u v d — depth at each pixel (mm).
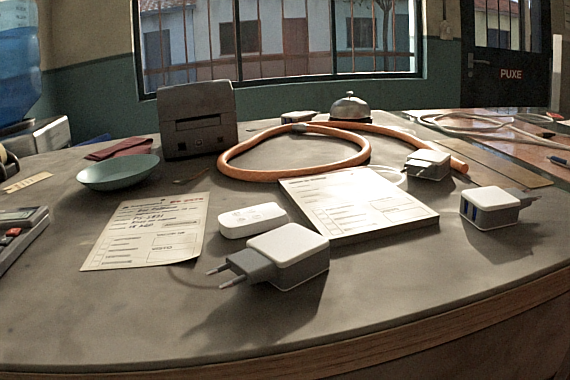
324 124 677
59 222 348
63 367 167
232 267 243
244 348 194
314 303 231
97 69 1630
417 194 385
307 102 1991
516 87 2314
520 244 278
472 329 233
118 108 1731
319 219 323
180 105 509
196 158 542
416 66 2144
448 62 2117
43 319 202
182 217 353
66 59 1557
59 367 166
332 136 626
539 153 507
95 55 1602
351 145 569
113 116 1737
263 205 345
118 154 580
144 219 351
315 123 677
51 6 1426
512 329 286
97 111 1702
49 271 259
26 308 210
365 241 301
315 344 201
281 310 226
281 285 241
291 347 198
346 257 280
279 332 207
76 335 193
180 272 266
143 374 177
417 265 264
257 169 481
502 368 308
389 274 256
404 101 2132
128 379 176
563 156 492
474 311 226
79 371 169
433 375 275
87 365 171
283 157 524
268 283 253
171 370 181
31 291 230
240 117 1925
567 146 528
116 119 1747
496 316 236
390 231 308
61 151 669
